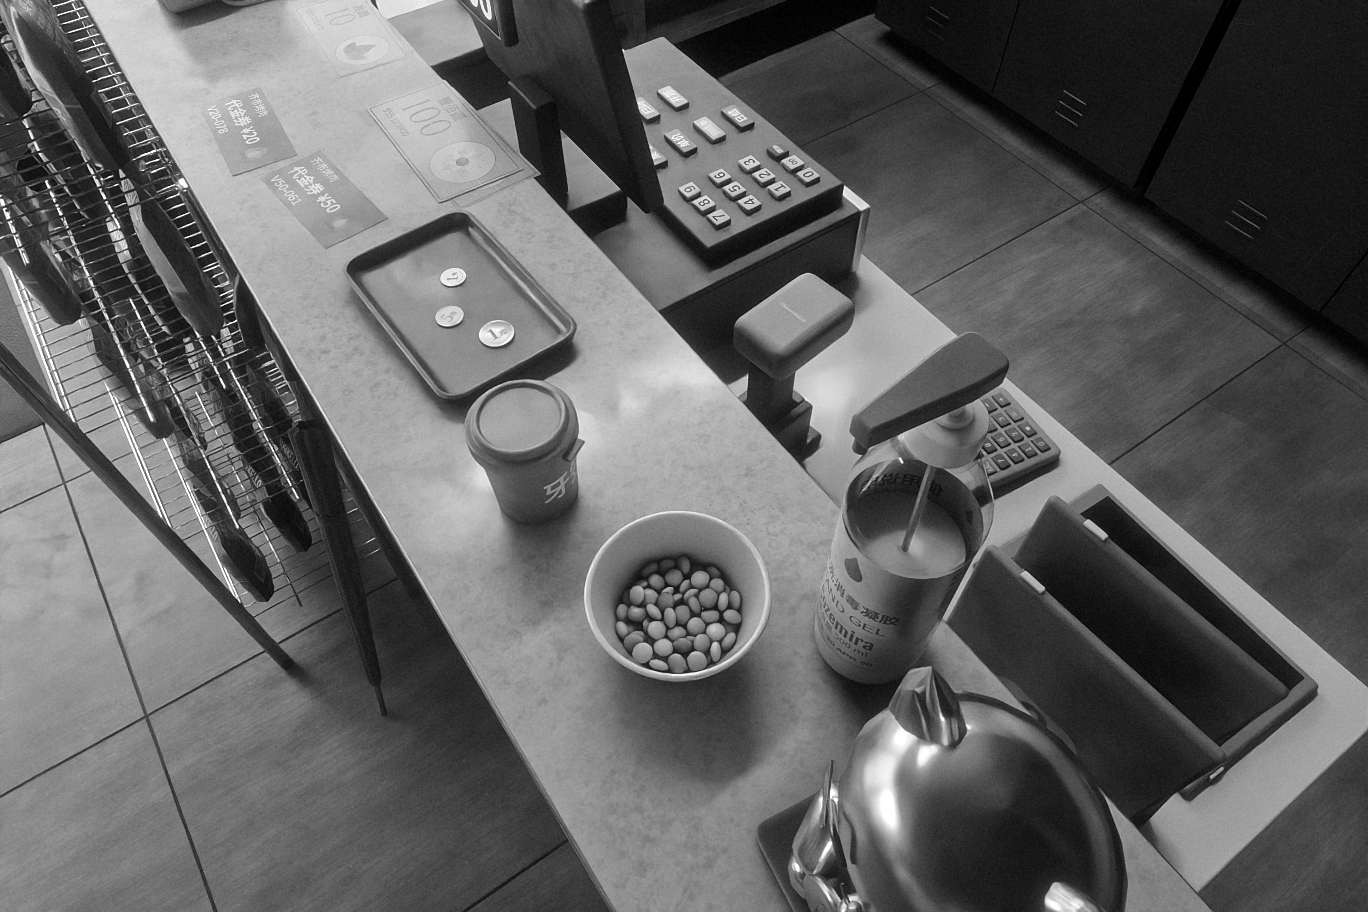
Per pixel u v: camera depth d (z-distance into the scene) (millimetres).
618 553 507
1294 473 1875
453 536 560
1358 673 1628
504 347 644
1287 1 1777
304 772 1547
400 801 1518
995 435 925
